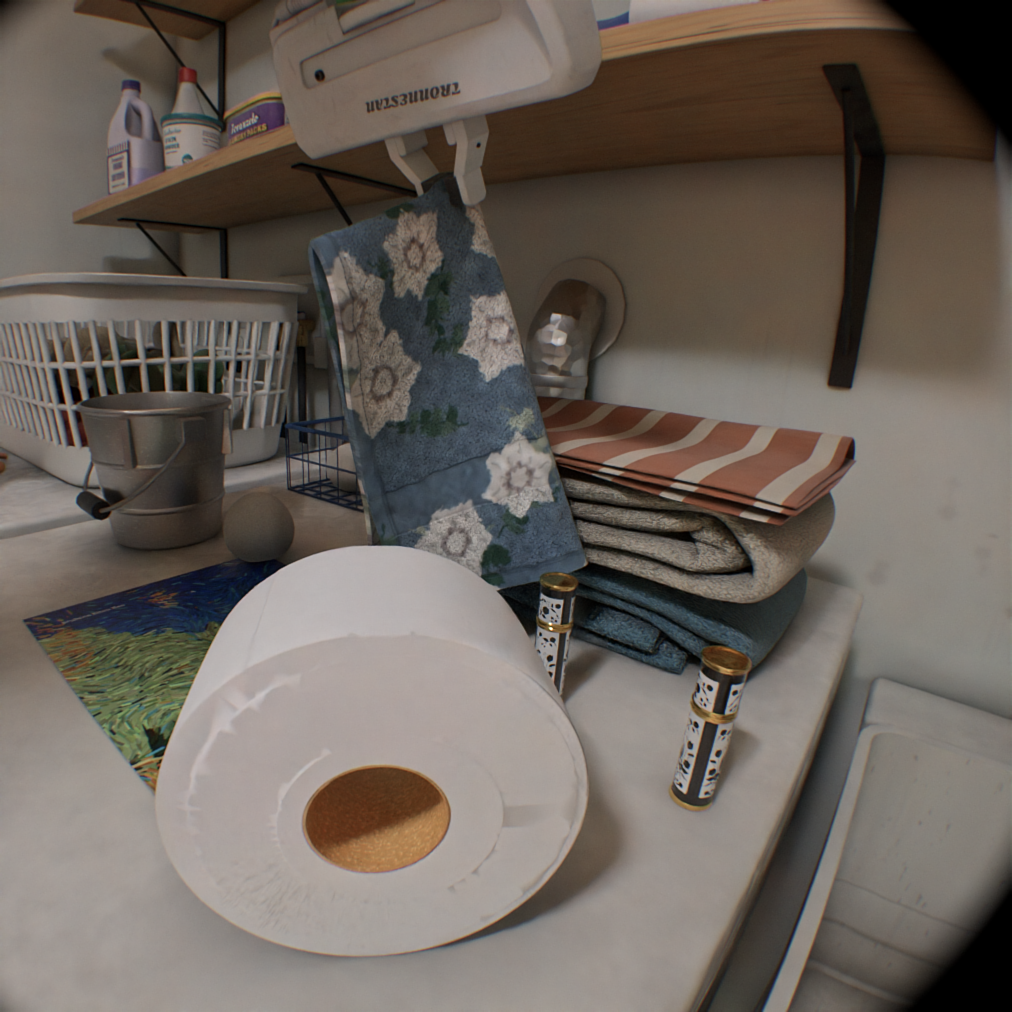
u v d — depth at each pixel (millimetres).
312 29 297
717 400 686
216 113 1207
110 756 293
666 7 395
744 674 253
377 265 310
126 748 299
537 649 346
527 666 177
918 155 494
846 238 473
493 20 245
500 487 372
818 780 688
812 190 568
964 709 543
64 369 668
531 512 369
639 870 243
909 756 508
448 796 181
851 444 454
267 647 163
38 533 591
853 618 483
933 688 585
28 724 310
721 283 653
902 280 534
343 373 322
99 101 1214
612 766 306
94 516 528
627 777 299
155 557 547
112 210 1032
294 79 327
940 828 492
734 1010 825
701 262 663
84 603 450
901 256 529
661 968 199
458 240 345
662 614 397
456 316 355
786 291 610
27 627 410
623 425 531
